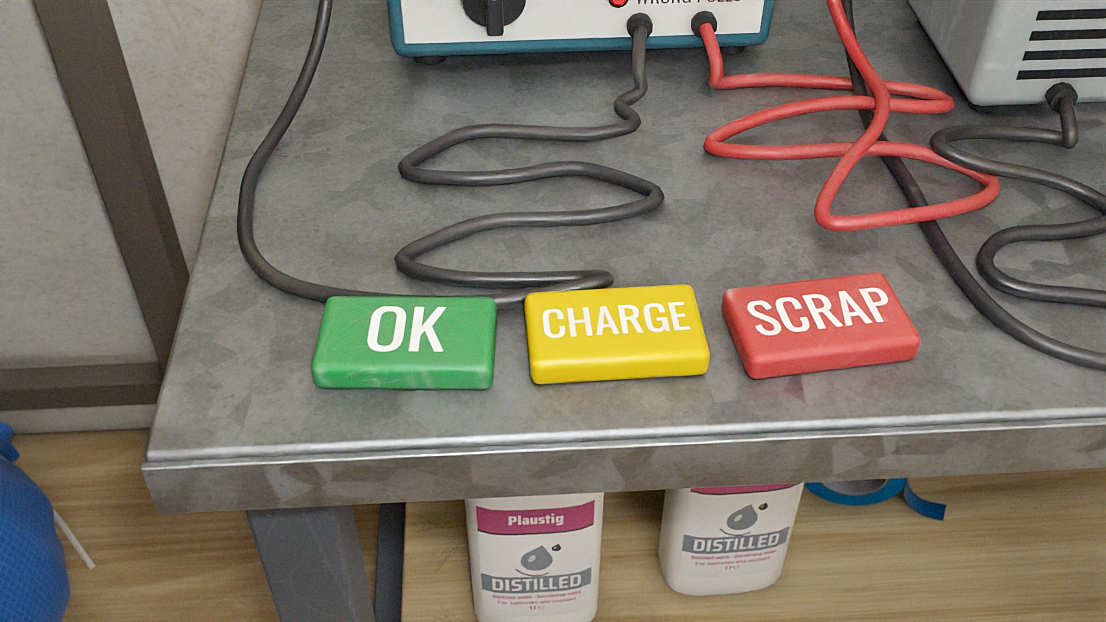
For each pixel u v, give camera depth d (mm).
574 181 540
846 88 596
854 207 525
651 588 892
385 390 440
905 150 538
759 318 449
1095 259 497
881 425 430
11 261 1061
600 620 871
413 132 571
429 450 422
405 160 541
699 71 613
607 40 604
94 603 1076
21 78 927
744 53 627
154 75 932
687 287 464
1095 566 906
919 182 539
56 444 1221
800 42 636
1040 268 493
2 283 1079
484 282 480
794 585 893
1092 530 932
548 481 435
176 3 889
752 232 511
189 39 911
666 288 463
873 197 530
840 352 439
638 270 492
